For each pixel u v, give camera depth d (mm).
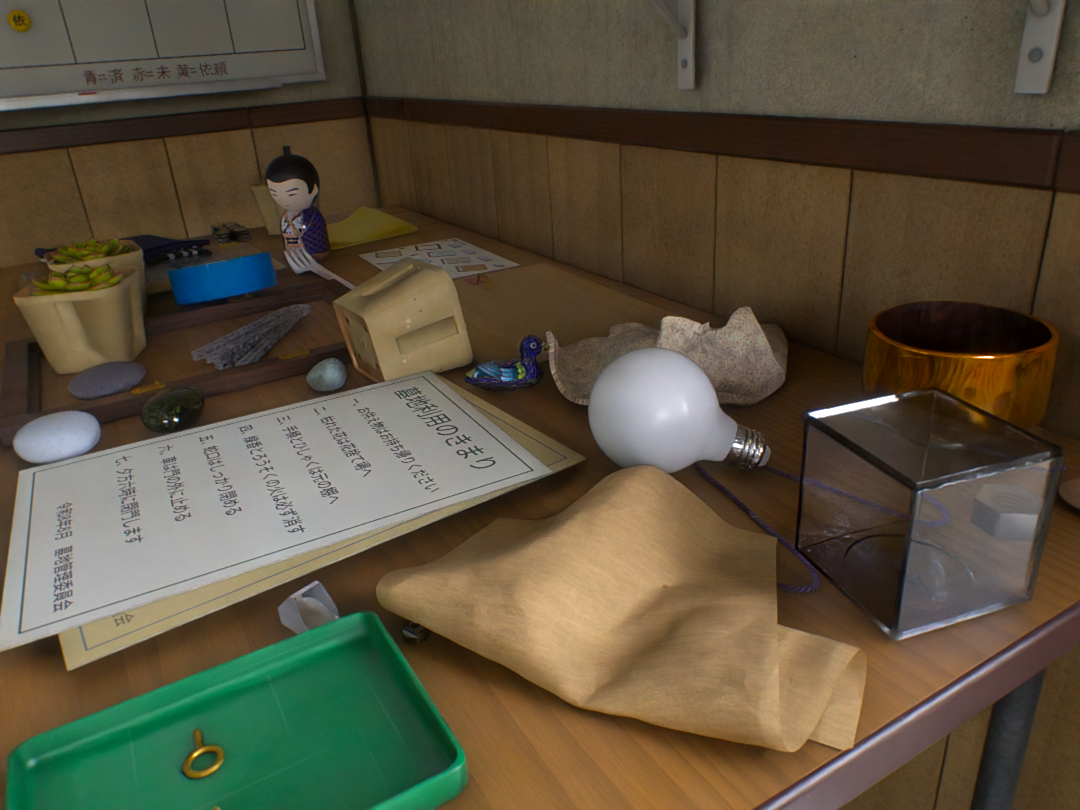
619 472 426
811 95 635
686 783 298
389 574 384
